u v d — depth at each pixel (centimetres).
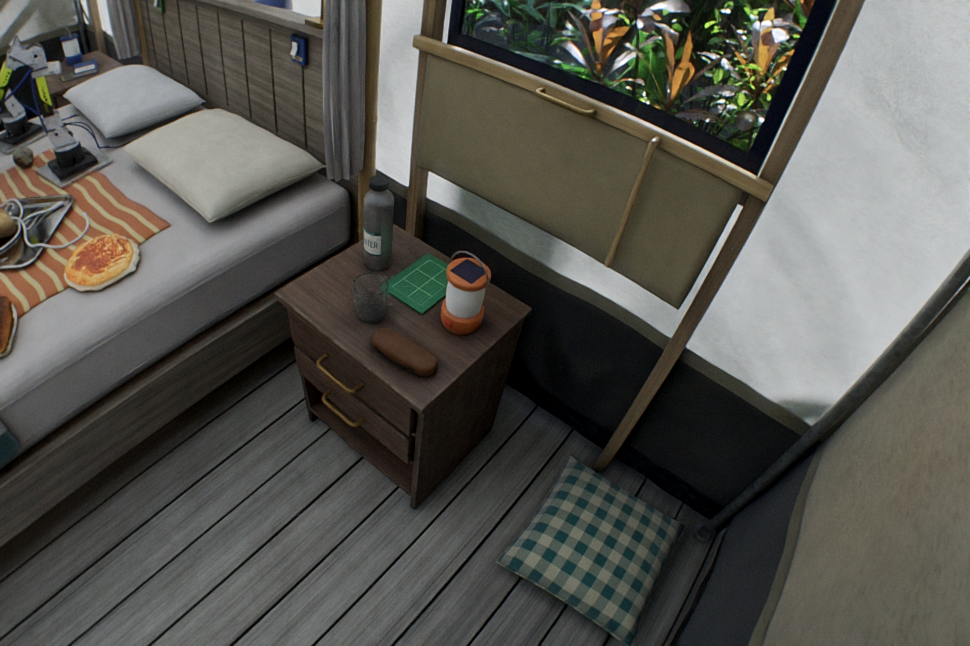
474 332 117.1
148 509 126.7
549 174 110.7
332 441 153.4
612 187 102.9
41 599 101.6
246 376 164.7
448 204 147.7
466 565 132.5
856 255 85.7
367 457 142.4
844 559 66.8
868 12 63.3
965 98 60.2
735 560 113.6
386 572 128.0
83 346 99.8
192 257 121.4
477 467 154.7
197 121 145.5
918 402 70.6
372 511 140.2
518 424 167.9
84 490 125.6
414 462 122.6
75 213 127.1
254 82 157.3
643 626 125.0
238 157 134.0
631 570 123.6
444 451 133.8
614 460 162.7
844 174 80.2
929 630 38.7
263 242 133.0
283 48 139.3
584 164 104.3
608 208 105.6
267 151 138.1
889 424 76.8
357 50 112.7
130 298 108.8
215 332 131.9
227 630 109.4
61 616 100.3
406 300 120.6
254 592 117.7
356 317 115.1
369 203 113.4
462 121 117.7
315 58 133.3
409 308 119.5
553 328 147.0
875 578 55.4
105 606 105.5
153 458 137.8
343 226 156.8
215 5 148.8
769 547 98.1
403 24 121.8
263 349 149.6
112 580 110.7
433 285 125.5
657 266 104.8
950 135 64.5
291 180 141.4
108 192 135.7
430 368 104.0
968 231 68.8
